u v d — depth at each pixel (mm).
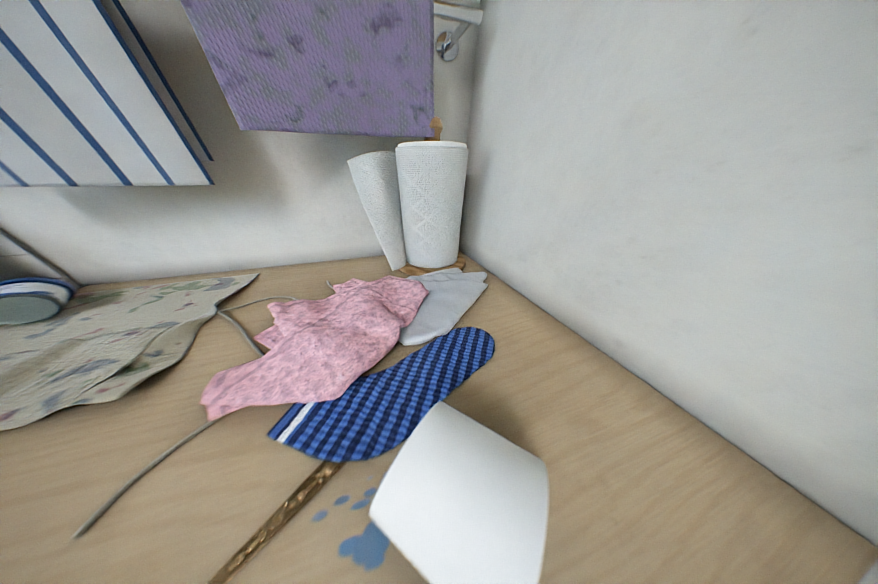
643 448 165
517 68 287
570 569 115
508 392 207
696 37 146
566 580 112
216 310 315
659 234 185
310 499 137
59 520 131
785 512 134
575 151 238
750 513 134
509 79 304
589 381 218
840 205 113
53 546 122
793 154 122
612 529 128
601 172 218
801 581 111
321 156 387
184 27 266
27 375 210
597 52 200
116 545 122
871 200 106
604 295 241
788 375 139
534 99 273
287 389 184
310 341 225
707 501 138
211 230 409
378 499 104
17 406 181
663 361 202
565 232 271
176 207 372
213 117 319
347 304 298
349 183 427
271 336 273
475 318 312
